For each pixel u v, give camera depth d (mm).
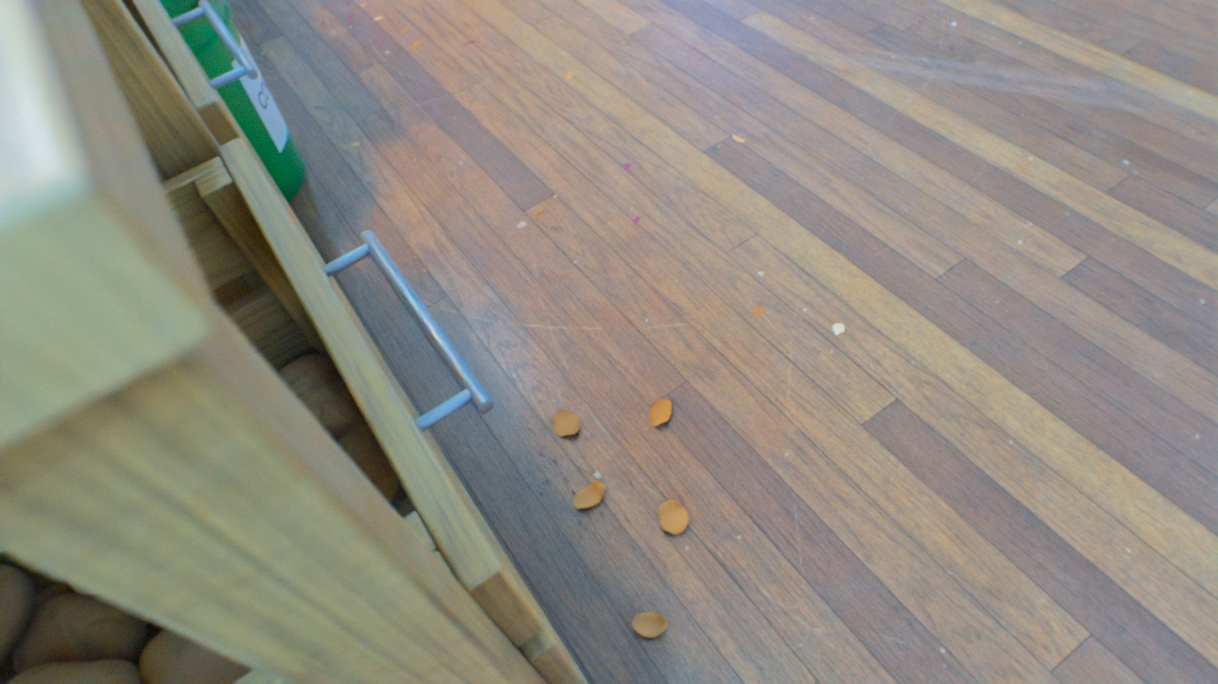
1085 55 1201
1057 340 887
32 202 79
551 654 417
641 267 1048
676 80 1307
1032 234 990
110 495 121
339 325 411
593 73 1354
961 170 1080
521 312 1027
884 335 925
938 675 687
